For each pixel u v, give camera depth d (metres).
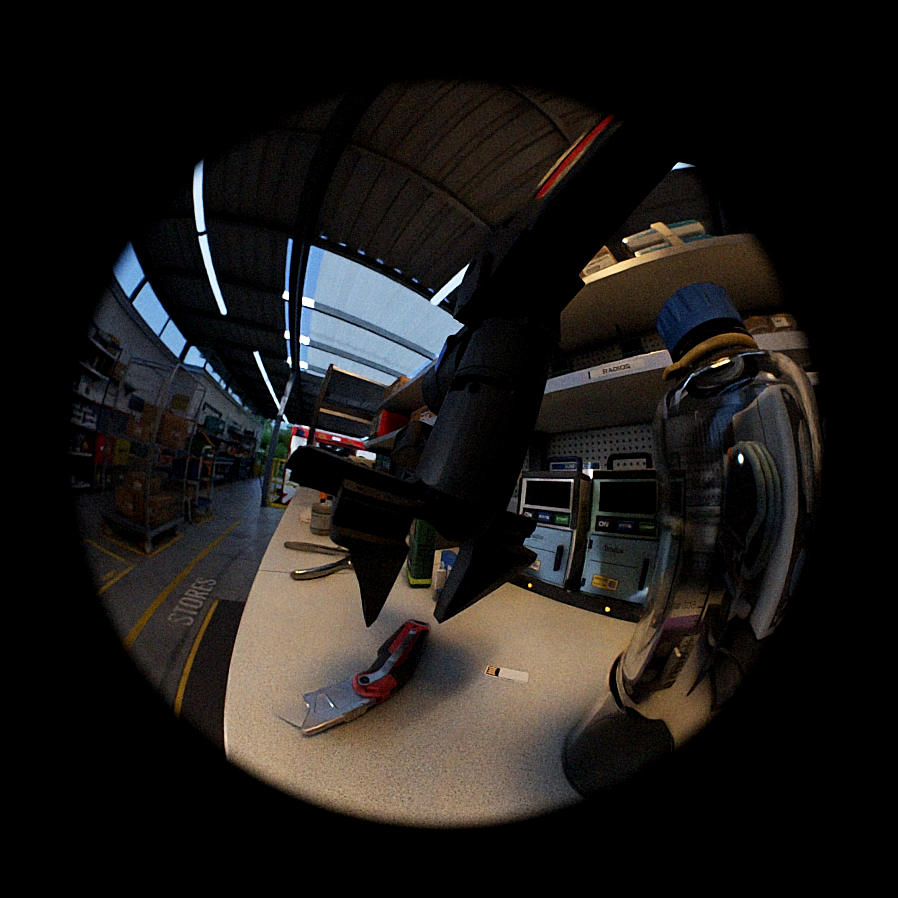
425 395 0.181
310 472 0.071
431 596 0.246
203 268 0.841
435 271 1.785
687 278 0.163
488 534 0.126
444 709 0.070
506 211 0.975
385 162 0.501
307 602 0.165
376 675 0.084
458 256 1.561
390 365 4.041
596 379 0.300
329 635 0.127
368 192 0.817
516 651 0.135
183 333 1.558
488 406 0.090
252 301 1.827
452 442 0.091
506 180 0.673
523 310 0.105
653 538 0.164
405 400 1.329
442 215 1.113
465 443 0.089
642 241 0.202
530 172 0.556
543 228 0.065
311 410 7.568
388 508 0.070
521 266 0.085
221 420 3.388
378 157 0.445
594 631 0.143
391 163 0.517
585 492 0.298
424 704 0.074
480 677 0.104
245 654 0.060
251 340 2.816
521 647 0.141
